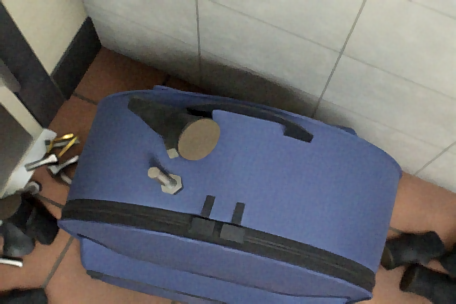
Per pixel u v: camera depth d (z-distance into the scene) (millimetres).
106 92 1046
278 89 923
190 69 994
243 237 616
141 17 888
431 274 964
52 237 982
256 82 933
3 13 748
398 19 634
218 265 672
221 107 614
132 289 902
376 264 716
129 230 650
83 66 1032
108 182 663
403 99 789
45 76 933
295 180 637
